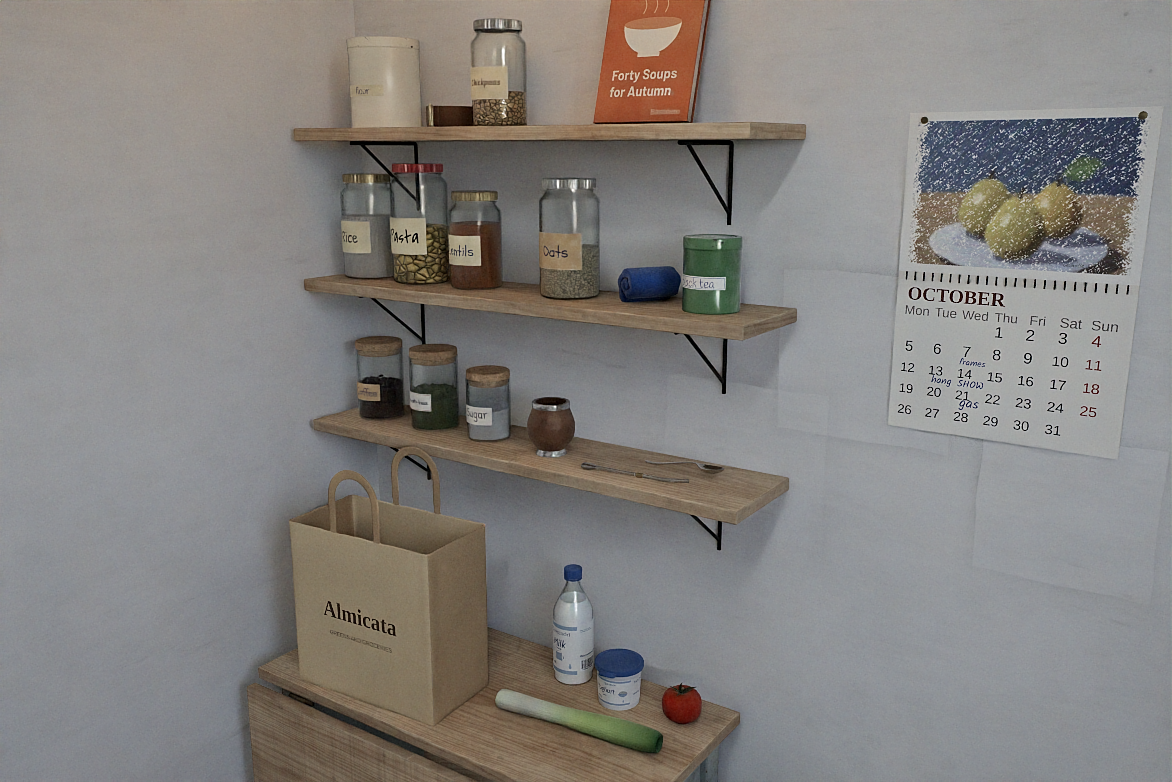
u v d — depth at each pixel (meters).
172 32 1.644
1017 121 1.319
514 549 1.973
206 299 1.757
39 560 1.576
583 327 1.779
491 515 1.991
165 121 1.653
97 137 1.565
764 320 1.447
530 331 1.848
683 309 1.511
